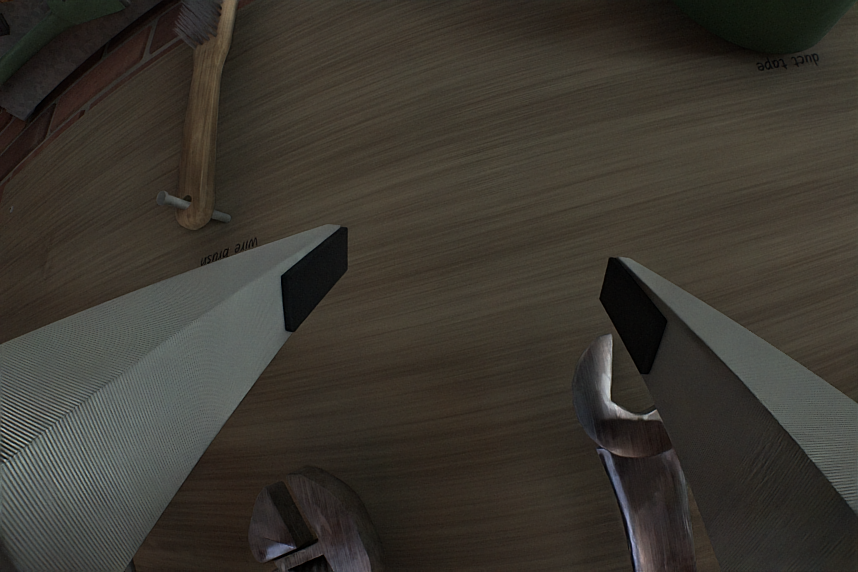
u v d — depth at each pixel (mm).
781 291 145
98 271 267
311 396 192
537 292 176
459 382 175
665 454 112
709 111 172
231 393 55
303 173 227
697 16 169
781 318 143
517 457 161
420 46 229
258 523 141
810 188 150
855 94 150
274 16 280
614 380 158
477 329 179
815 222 146
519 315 175
